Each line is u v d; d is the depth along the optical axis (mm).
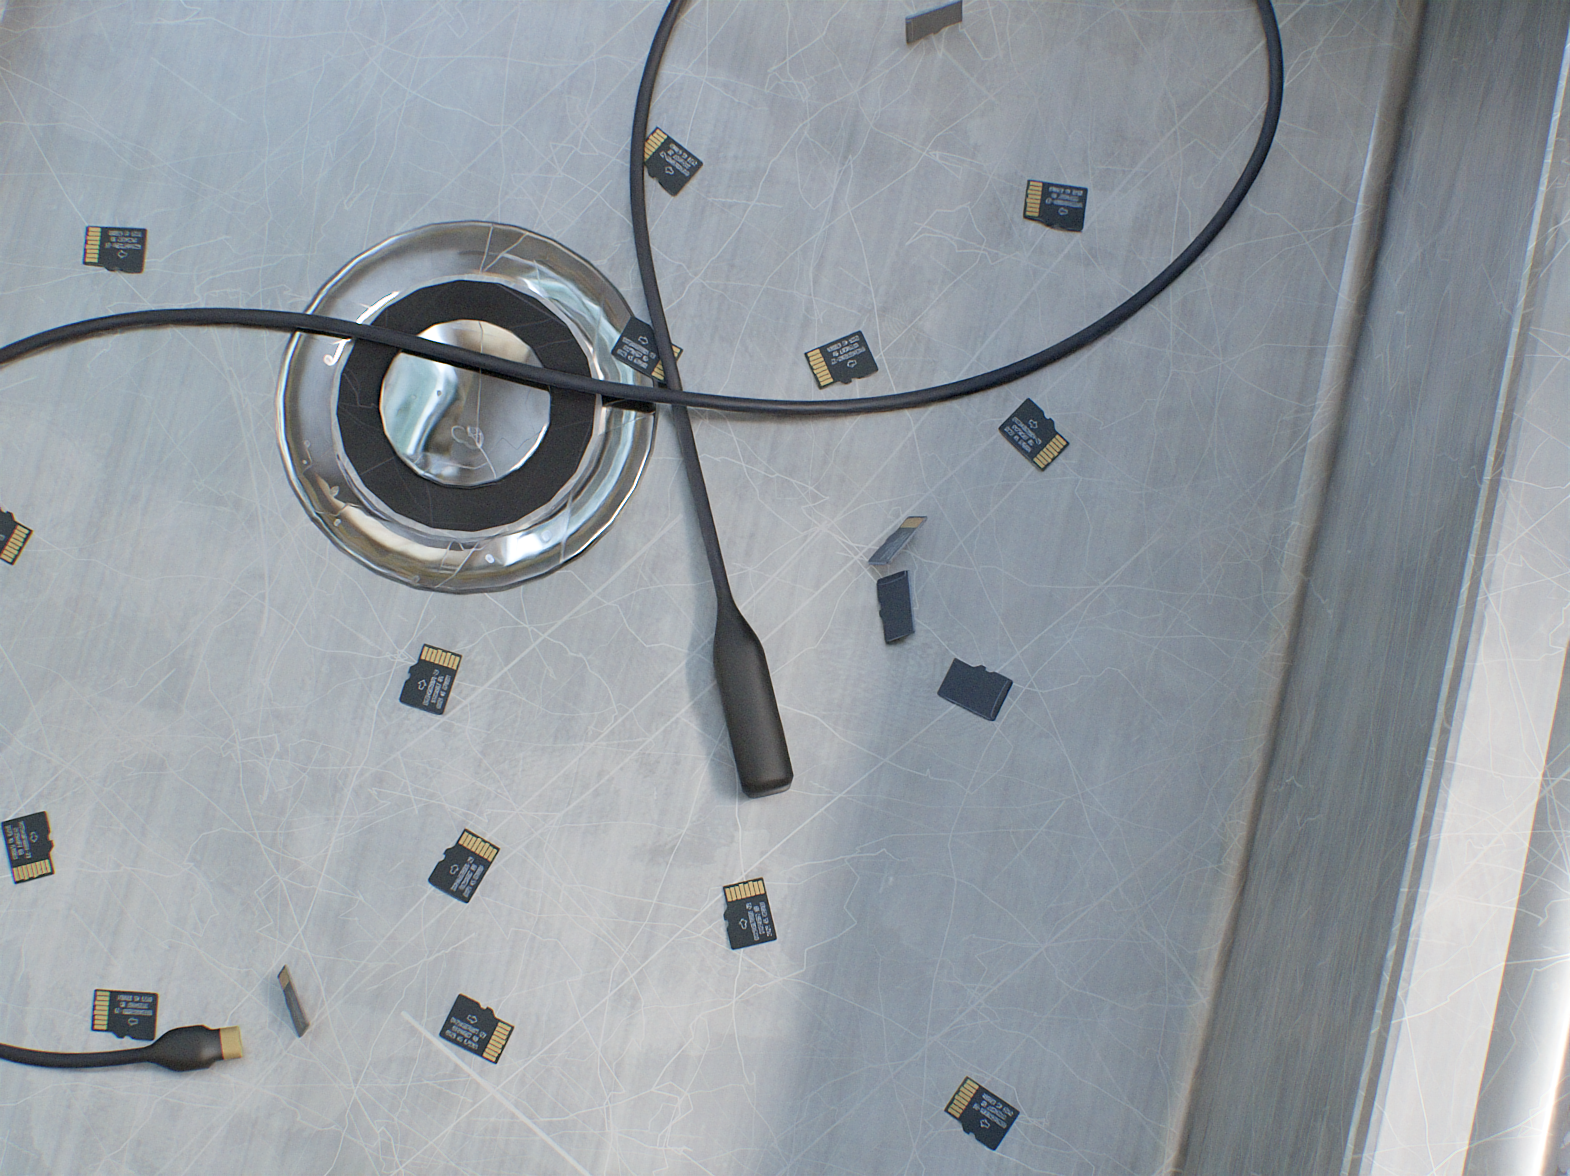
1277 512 926
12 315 924
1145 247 940
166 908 892
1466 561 749
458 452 917
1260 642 918
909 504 922
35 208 931
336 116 939
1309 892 820
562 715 907
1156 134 947
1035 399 930
